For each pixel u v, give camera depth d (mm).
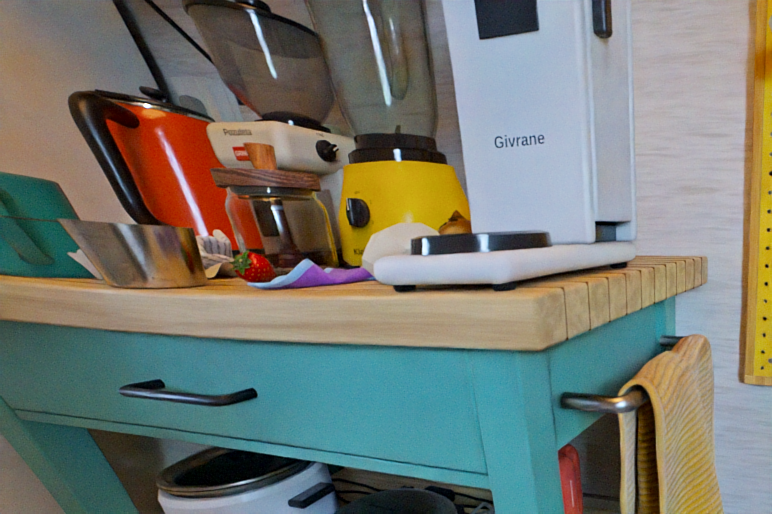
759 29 619
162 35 868
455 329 376
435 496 795
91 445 710
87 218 794
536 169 443
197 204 727
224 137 644
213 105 857
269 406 516
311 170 685
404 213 633
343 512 738
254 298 419
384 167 621
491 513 667
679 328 845
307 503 749
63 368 584
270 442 541
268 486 728
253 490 716
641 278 527
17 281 493
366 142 624
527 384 427
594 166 443
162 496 699
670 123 717
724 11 641
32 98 751
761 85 646
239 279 610
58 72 769
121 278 467
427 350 430
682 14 654
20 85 743
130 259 462
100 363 563
